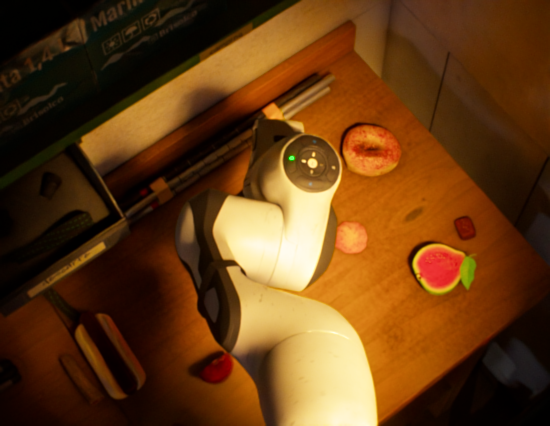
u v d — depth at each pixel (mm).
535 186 1679
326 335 914
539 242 1784
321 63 1708
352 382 869
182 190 1629
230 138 1649
